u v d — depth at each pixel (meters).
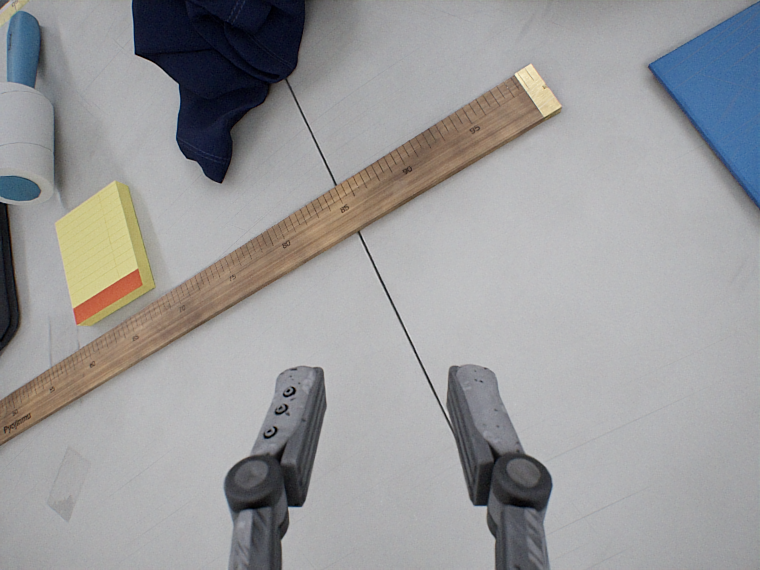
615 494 0.215
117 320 0.338
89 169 0.375
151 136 0.356
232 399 0.294
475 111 0.262
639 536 0.209
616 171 0.237
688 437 0.209
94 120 0.382
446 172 0.262
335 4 0.315
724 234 0.216
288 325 0.288
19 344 0.372
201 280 0.310
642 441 0.215
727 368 0.207
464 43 0.277
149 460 0.309
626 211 0.232
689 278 0.218
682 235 0.222
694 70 0.224
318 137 0.303
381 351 0.265
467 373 0.114
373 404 0.262
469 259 0.256
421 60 0.285
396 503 0.249
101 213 0.344
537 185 0.249
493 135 0.256
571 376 0.229
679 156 0.228
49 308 0.366
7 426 0.354
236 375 0.296
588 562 0.214
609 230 0.234
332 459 0.265
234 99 0.320
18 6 0.450
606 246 0.233
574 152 0.245
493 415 0.100
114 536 0.310
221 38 0.289
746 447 0.200
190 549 0.288
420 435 0.250
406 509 0.247
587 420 0.224
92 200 0.349
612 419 0.220
